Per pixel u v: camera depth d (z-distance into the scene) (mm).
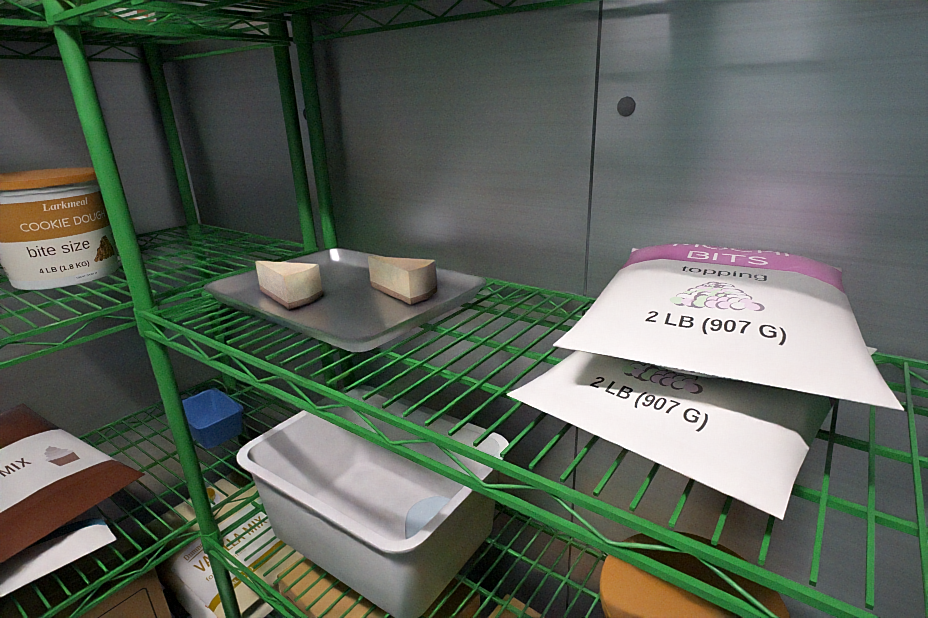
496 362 850
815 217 531
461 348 887
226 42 991
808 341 327
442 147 775
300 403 527
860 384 301
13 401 1037
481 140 732
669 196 608
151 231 1182
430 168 801
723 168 565
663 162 599
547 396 406
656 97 582
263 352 1296
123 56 1073
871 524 319
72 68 595
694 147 575
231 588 917
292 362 1230
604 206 658
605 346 361
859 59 472
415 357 964
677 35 550
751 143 542
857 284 528
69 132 1025
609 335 368
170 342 678
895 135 475
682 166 589
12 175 810
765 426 339
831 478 603
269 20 823
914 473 360
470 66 705
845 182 507
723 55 532
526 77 663
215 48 1017
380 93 811
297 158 918
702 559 309
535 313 773
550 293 723
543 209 710
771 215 553
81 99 608
